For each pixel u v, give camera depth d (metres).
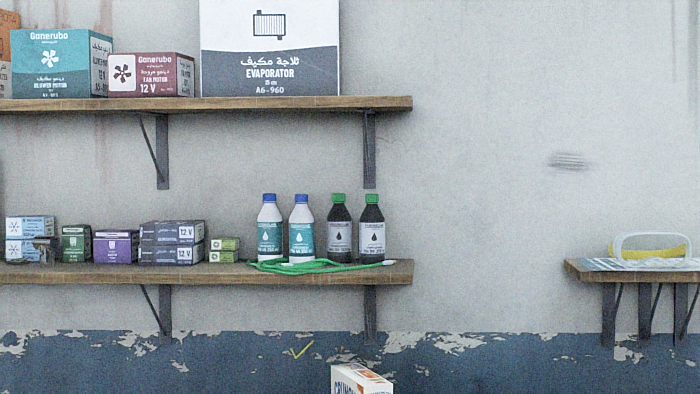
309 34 2.089
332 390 2.102
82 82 2.056
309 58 2.092
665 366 2.204
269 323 2.262
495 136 2.201
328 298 2.249
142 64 2.056
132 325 2.286
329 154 2.230
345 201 2.234
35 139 2.277
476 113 2.202
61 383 2.306
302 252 2.113
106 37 2.170
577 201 2.197
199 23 2.234
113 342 2.291
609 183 2.190
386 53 2.208
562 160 2.194
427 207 2.221
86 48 2.051
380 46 2.208
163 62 2.051
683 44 2.161
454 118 2.206
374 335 2.237
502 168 2.204
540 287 2.214
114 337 2.290
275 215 2.152
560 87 2.185
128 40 2.248
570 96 2.185
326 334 2.254
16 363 2.311
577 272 2.016
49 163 2.277
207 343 2.275
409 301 2.236
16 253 2.200
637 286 2.198
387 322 2.243
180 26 2.238
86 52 2.051
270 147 2.239
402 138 2.216
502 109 2.197
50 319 2.299
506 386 2.232
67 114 2.260
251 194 2.248
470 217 2.216
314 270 1.979
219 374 2.277
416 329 2.239
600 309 2.207
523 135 2.197
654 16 2.162
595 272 1.985
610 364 2.212
